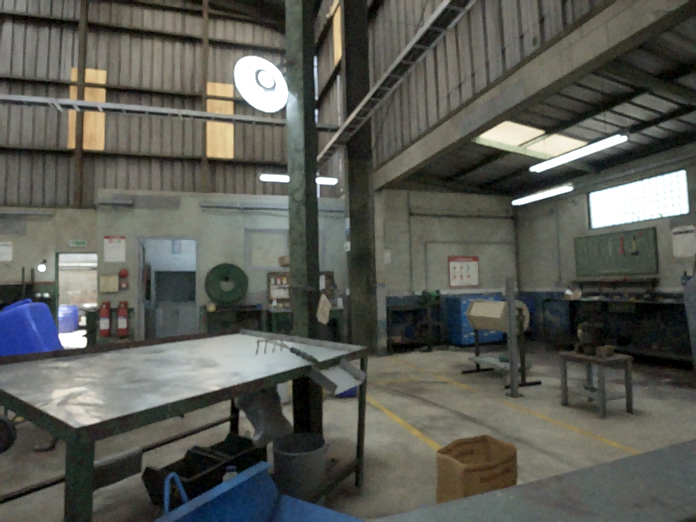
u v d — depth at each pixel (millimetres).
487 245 8142
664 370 4980
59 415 1166
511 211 8385
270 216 6793
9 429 2888
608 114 4969
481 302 5068
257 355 2184
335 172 9327
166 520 1103
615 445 2804
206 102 9767
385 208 7473
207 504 1256
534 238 7905
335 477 2112
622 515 155
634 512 157
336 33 9212
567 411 3587
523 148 6034
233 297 6445
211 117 5841
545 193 6304
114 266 6004
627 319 6084
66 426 1015
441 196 7869
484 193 8299
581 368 5291
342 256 7153
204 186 9639
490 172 7508
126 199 6110
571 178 7212
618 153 6097
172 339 2439
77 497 993
